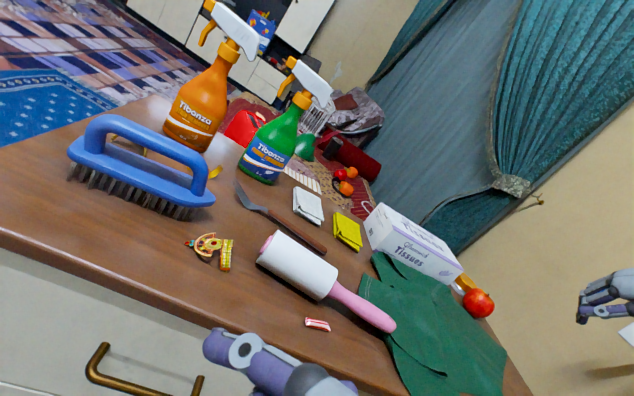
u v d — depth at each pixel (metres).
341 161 2.440
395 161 2.468
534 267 1.188
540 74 1.440
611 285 0.533
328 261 0.544
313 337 0.384
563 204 1.218
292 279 0.411
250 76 3.880
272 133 0.574
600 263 1.014
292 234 0.540
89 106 1.780
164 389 0.382
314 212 0.628
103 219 0.330
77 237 0.297
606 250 1.019
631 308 0.504
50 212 0.301
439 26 3.210
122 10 3.563
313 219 0.609
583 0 1.381
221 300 0.343
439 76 2.568
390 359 0.440
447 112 2.176
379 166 2.497
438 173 1.916
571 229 1.144
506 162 1.383
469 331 0.669
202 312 0.318
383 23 4.065
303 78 0.538
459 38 2.622
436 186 1.832
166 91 2.581
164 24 3.621
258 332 0.340
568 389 0.923
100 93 1.952
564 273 1.088
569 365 0.948
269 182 0.624
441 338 0.561
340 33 4.104
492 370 0.594
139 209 0.371
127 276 0.297
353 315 0.467
